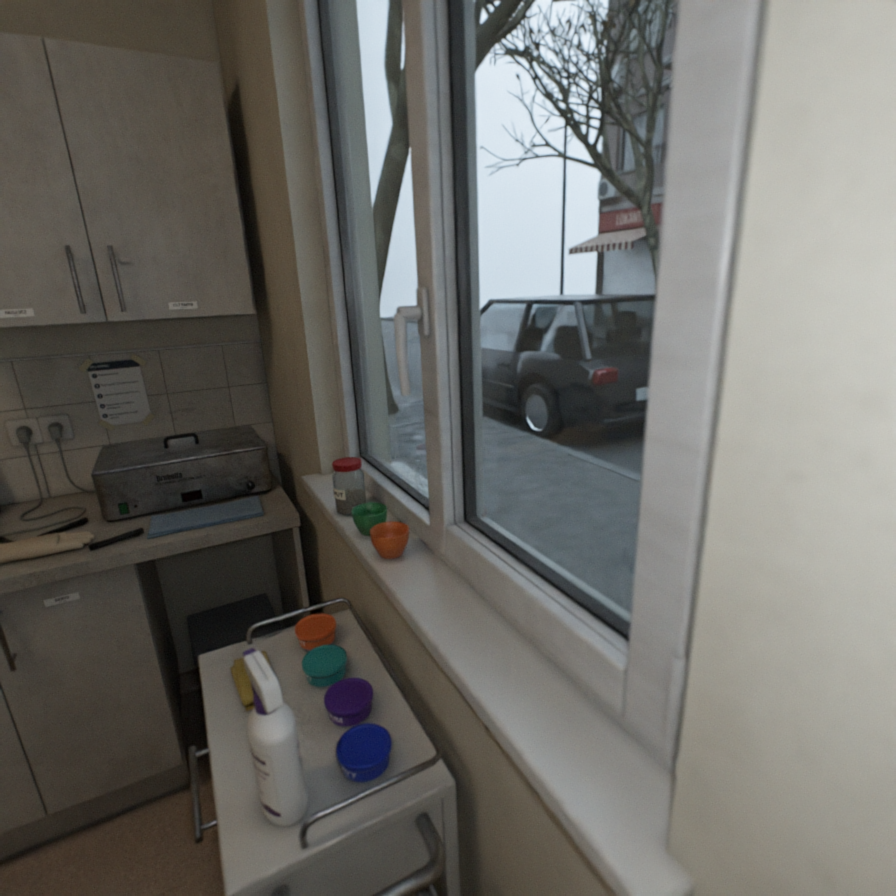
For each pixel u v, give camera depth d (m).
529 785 0.674
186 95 1.425
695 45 0.360
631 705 0.538
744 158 0.351
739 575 0.352
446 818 0.837
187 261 1.523
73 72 1.310
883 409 0.264
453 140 0.715
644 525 0.479
